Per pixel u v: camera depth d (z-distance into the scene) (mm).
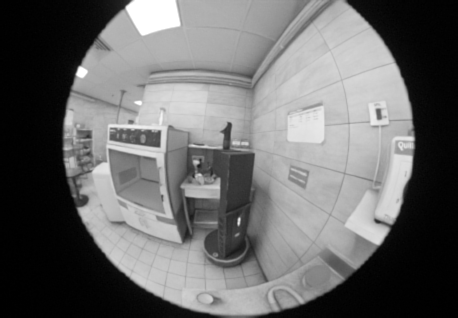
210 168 1227
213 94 1396
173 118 1284
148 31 341
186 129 1334
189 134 1346
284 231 486
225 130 762
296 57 498
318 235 246
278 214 610
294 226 423
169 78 1189
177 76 1254
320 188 345
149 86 1145
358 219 55
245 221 686
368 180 130
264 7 314
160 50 721
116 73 664
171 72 1222
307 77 444
